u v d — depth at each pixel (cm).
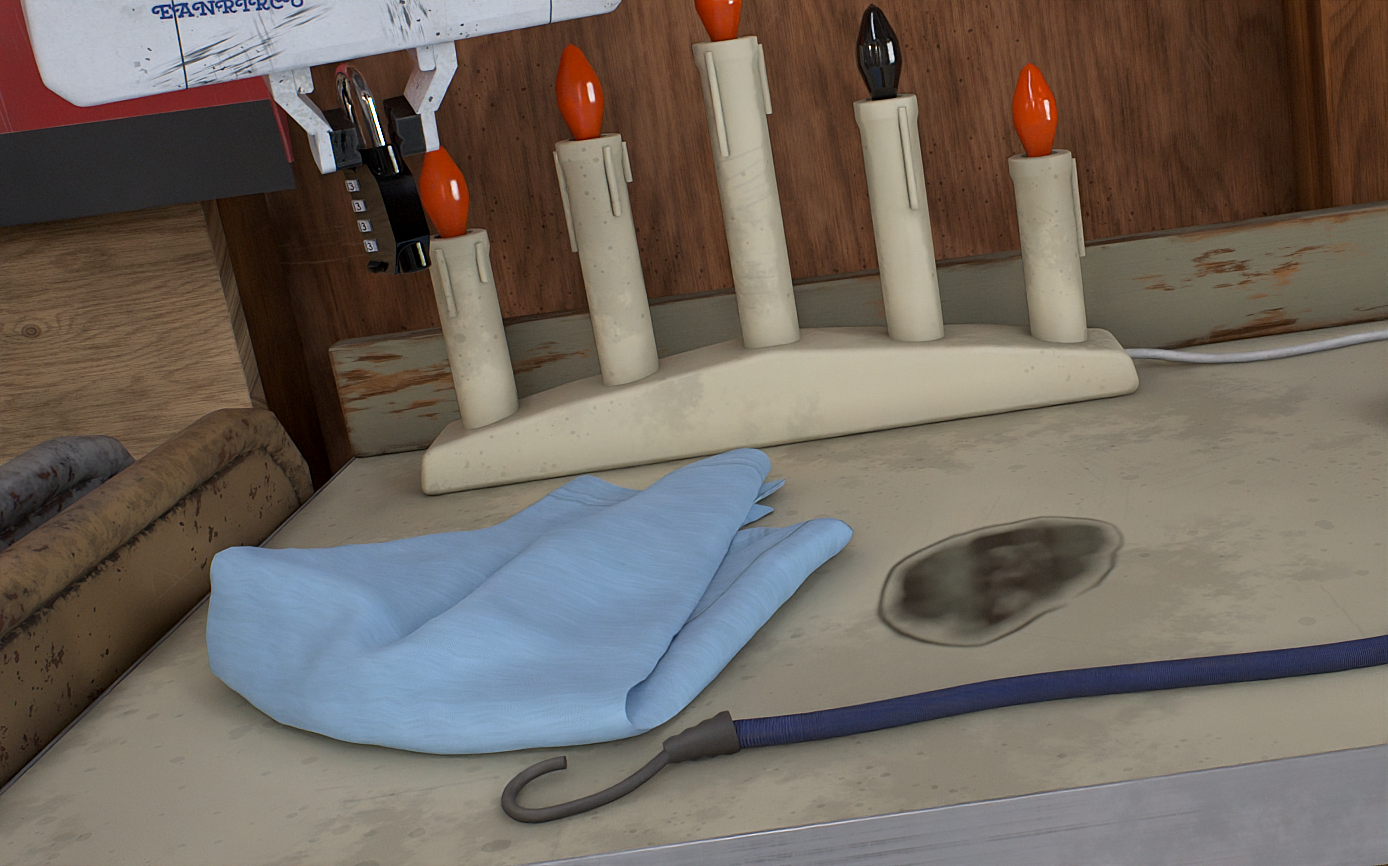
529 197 90.0
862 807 41.9
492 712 47.1
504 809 43.6
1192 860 42.0
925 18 88.6
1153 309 82.3
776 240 74.0
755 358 73.7
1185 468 64.7
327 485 78.5
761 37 88.4
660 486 65.0
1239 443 66.9
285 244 90.0
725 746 45.1
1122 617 51.4
